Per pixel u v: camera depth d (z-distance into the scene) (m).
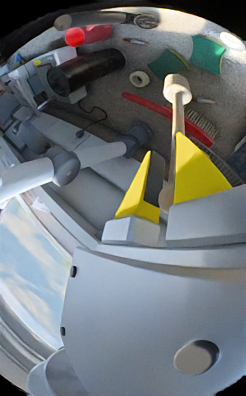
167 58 0.140
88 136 0.570
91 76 0.204
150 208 0.059
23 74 0.271
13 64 0.263
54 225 0.521
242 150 0.170
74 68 0.159
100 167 0.531
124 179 0.516
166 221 0.480
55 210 0.296
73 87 0.202
